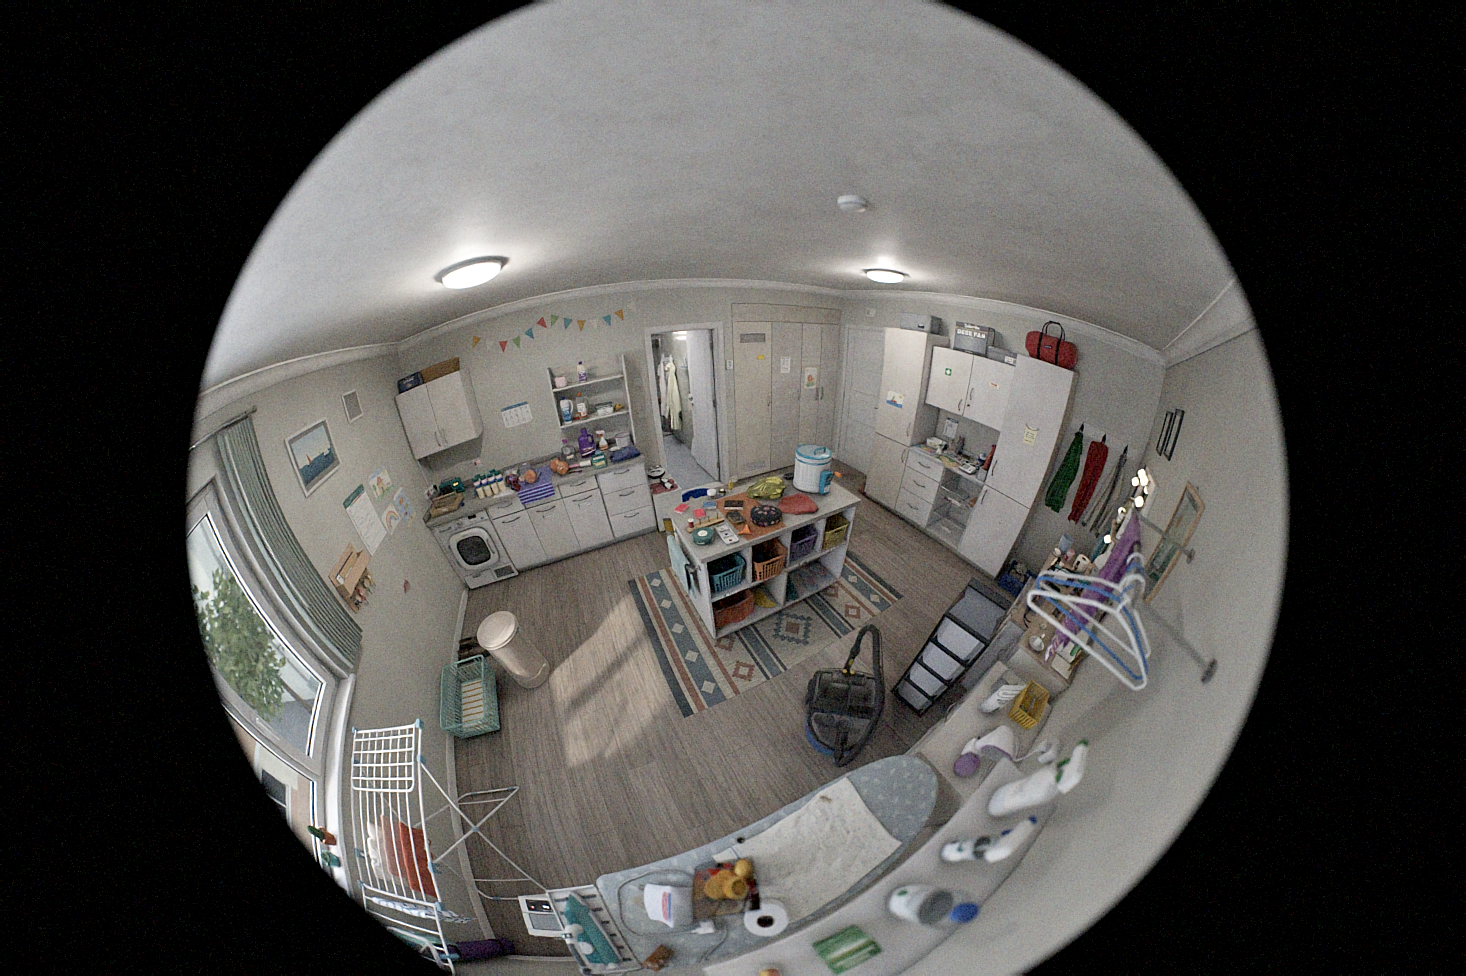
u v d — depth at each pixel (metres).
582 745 1.505
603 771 1.378
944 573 2.689
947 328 2.592
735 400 3.758
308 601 0.510
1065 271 0.670
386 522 1.439
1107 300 0.663
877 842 0.537
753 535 1.854
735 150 0.478
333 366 0.792
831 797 0.697
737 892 0.389
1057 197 0.255
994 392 2.136
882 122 0.280
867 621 2.326
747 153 0.494
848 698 1.432
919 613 2.331
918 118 0.229
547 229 0.806
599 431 2.968
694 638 2.268
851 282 2.761
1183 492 0.379
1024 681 0.971
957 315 2.424
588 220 0.837
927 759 0.771
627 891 0.418
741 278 2.866
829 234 1.219
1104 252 0.332
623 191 0.656
